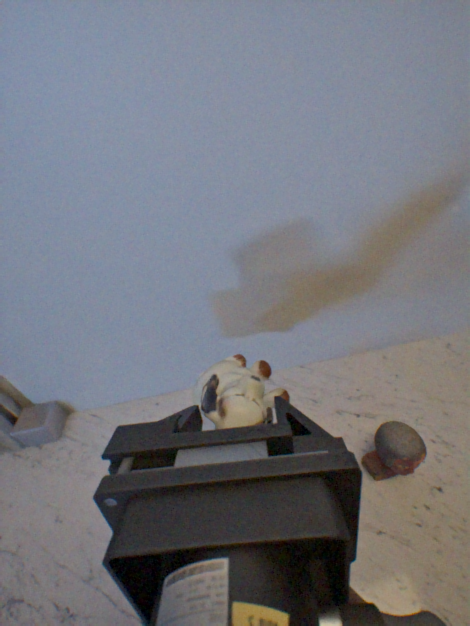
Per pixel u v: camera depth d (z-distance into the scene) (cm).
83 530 26.1
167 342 31.6
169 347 32.2
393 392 35.7
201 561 8.3
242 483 9.9
